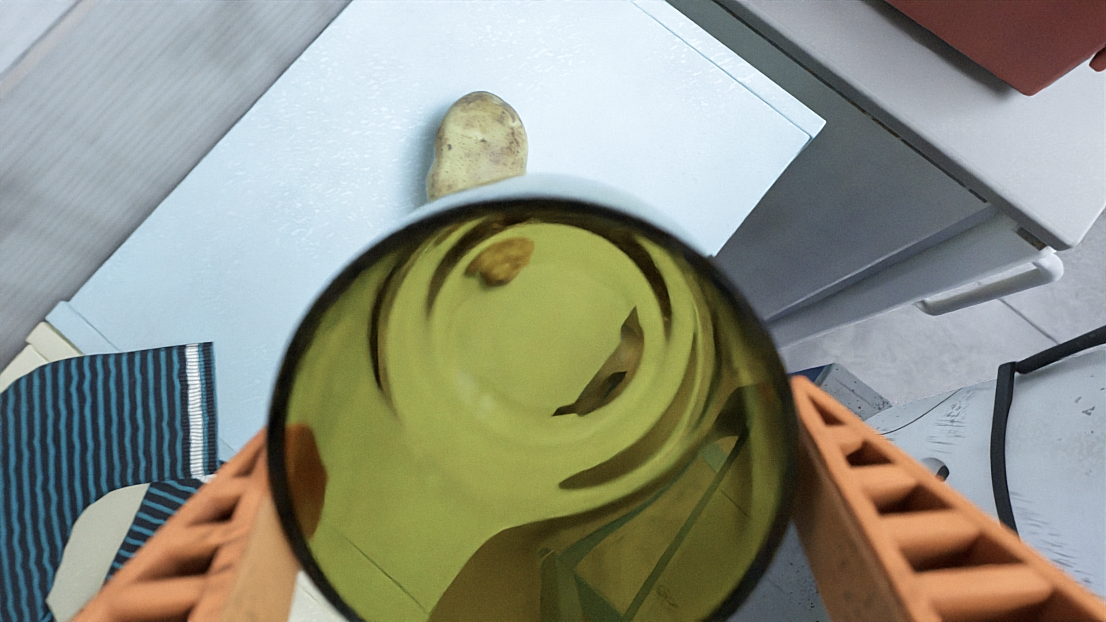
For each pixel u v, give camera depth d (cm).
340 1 48.8
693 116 46.9
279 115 46.7
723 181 46.2
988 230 56.1
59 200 40.0
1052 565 8.7
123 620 9.3
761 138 46.7
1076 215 50.8
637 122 46.8
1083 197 51.0
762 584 49.5
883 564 8.9
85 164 39.9
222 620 9.0
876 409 51.4
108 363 43.8
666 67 47.4
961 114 51.9
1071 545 23.3
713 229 45.7
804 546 11.4
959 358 133.8
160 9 37.0
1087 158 51.4
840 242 73.0
